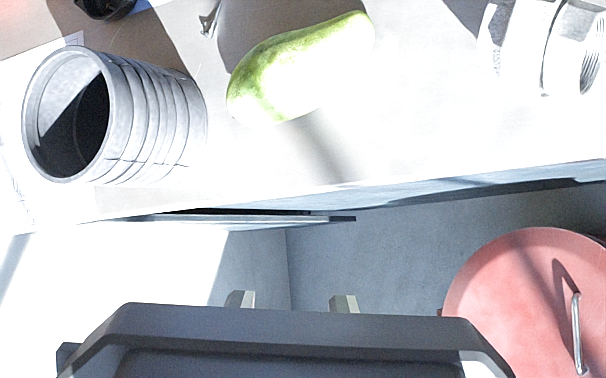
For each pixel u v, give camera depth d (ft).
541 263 3.336
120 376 0.539
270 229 5.265
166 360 0.567
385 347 0.590
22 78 2.929
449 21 2.065
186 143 2.403
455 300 3.556
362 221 5.433
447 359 0.584
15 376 3.480
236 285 5.137
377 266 5.363
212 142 2.455
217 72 2.455
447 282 5.099
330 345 0.590
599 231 4.600
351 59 2.092
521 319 3.358
